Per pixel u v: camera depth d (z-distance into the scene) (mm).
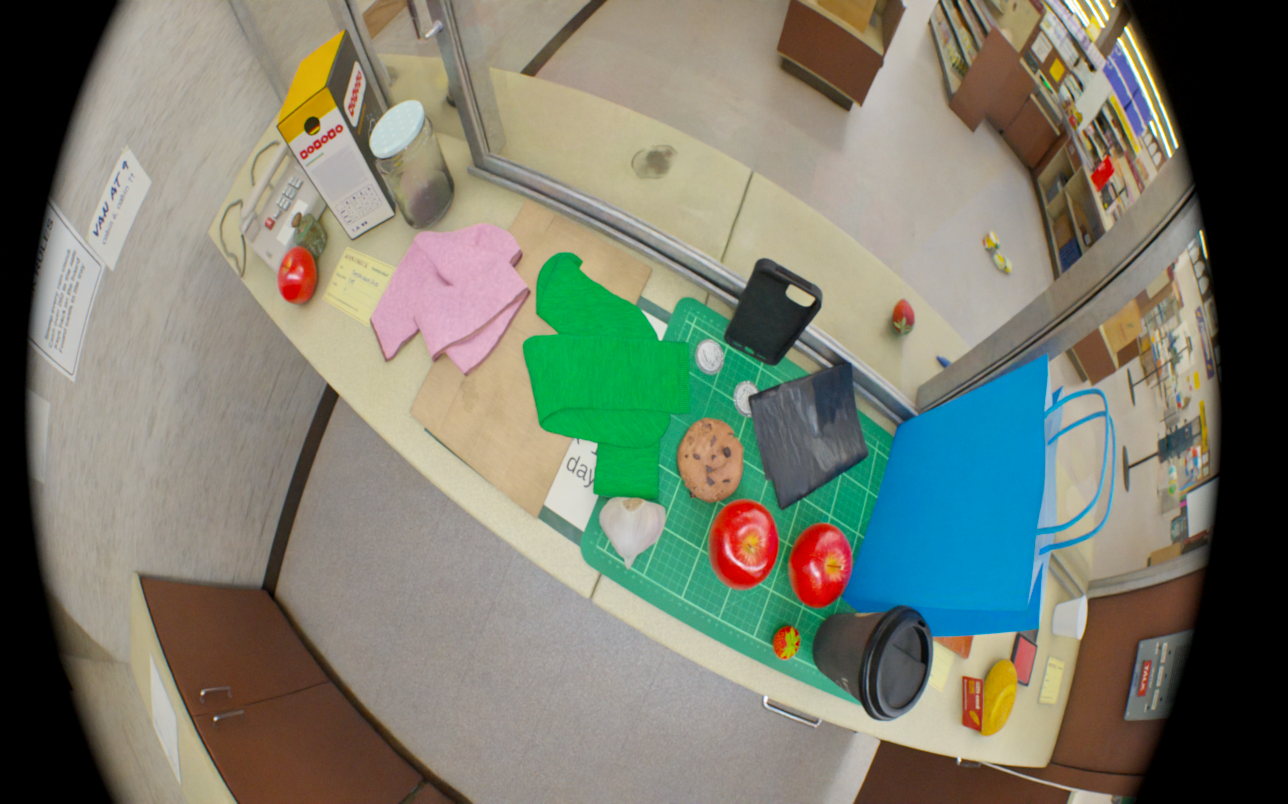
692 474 452
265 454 1084
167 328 515
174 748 277
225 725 468
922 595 297
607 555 443
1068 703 323
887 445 478
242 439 945
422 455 466
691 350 501
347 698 1165
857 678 297
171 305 514
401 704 1186
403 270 516
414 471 1401
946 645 401
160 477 549
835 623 390
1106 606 301
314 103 319
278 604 1225
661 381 486
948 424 361
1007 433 247
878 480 467
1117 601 262
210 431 776
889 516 414
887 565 374
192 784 267
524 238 533
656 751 1192
